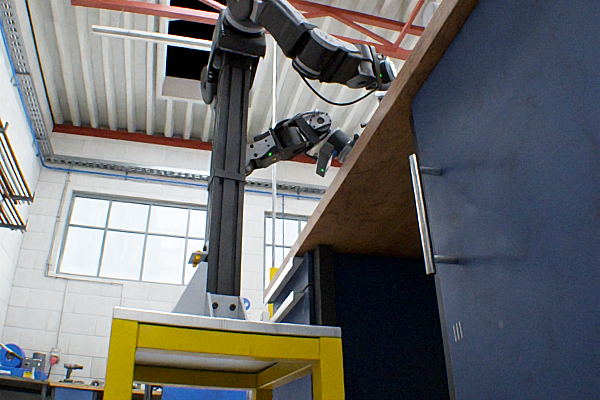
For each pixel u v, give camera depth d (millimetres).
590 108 399
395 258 1356
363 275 1303
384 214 1132
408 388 1178
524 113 491
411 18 4574
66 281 5671
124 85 6166
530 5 491
